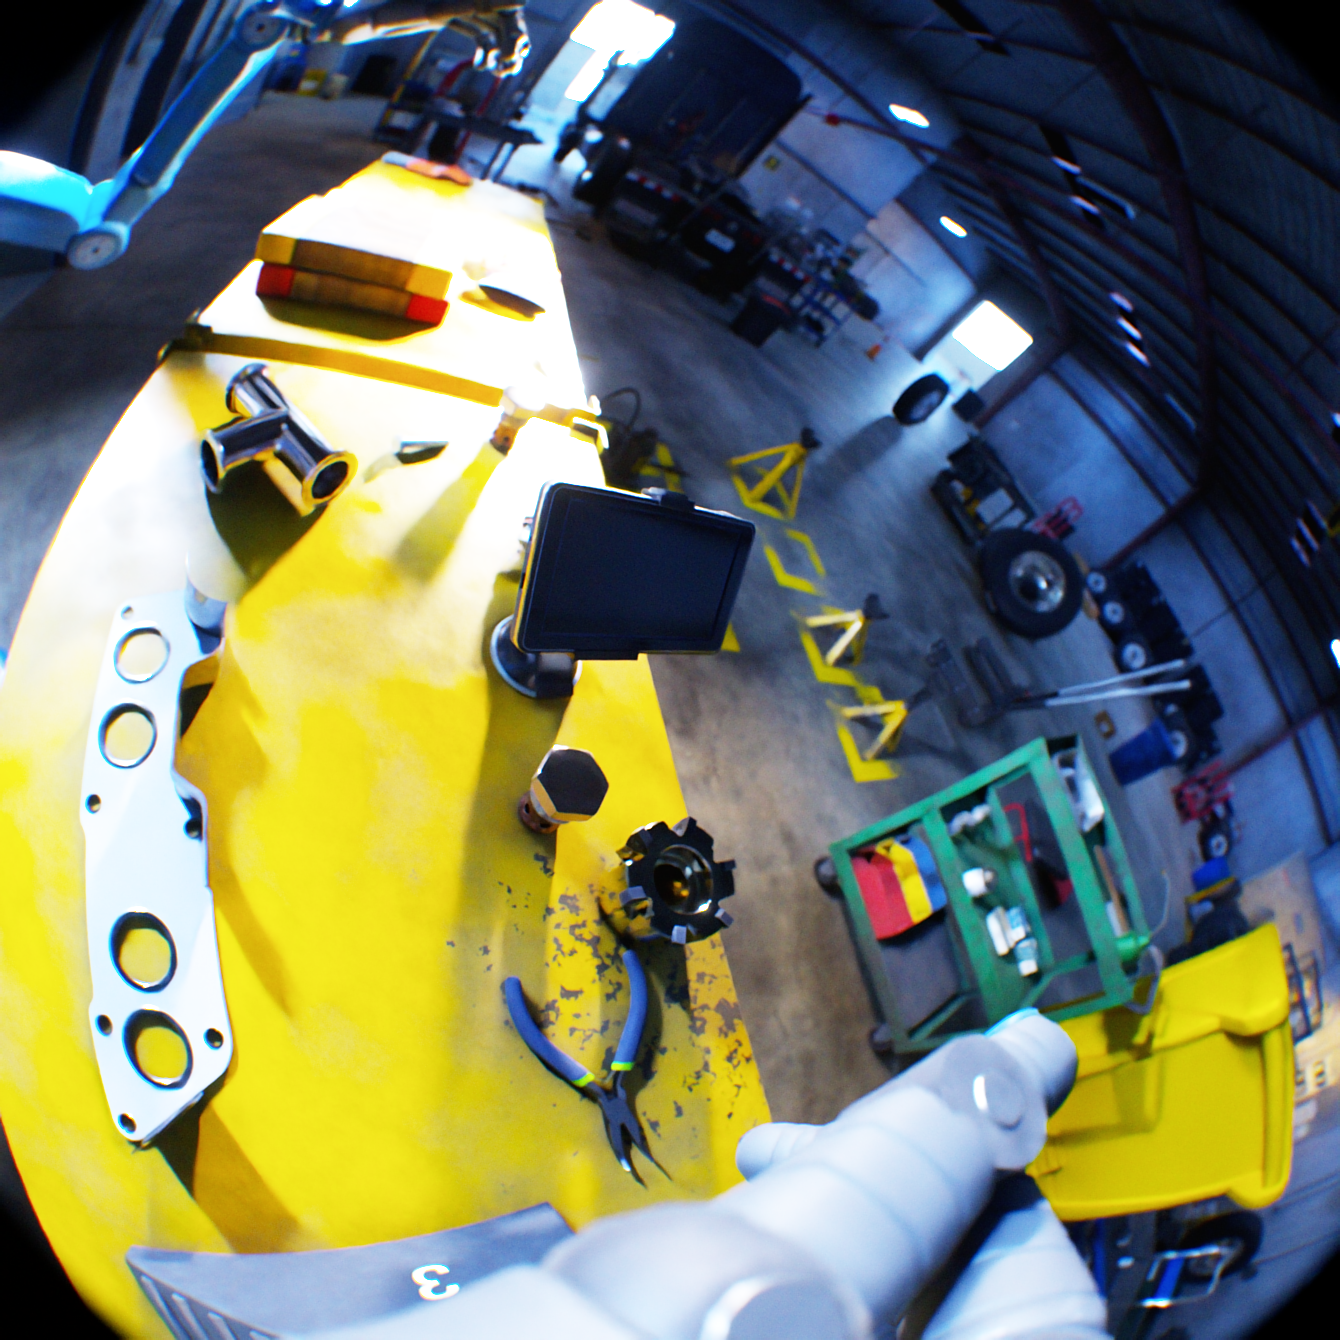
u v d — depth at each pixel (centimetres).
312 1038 18.7
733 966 139.6
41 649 16.4
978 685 353.4
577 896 31.7
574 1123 23.4
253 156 216.0
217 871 19.9
